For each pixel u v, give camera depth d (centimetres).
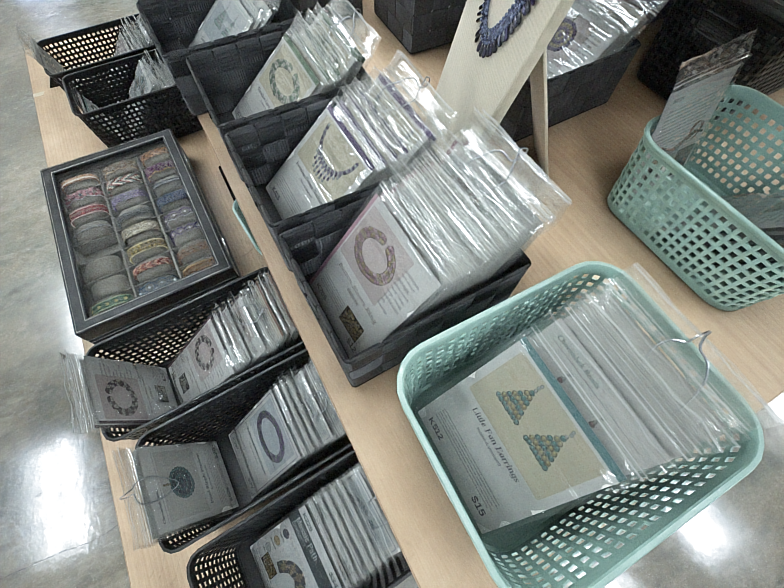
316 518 55.6
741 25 49.3
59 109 111.4
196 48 50.5
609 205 50.9
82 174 89.5
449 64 48.1
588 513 31.8
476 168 35.1
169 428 59.8
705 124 48.5
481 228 34.4
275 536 59.3
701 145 52.1
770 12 47.0
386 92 44.2
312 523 55.0
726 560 106.3
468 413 33.9
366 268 37.9
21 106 184.2
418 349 29.7
